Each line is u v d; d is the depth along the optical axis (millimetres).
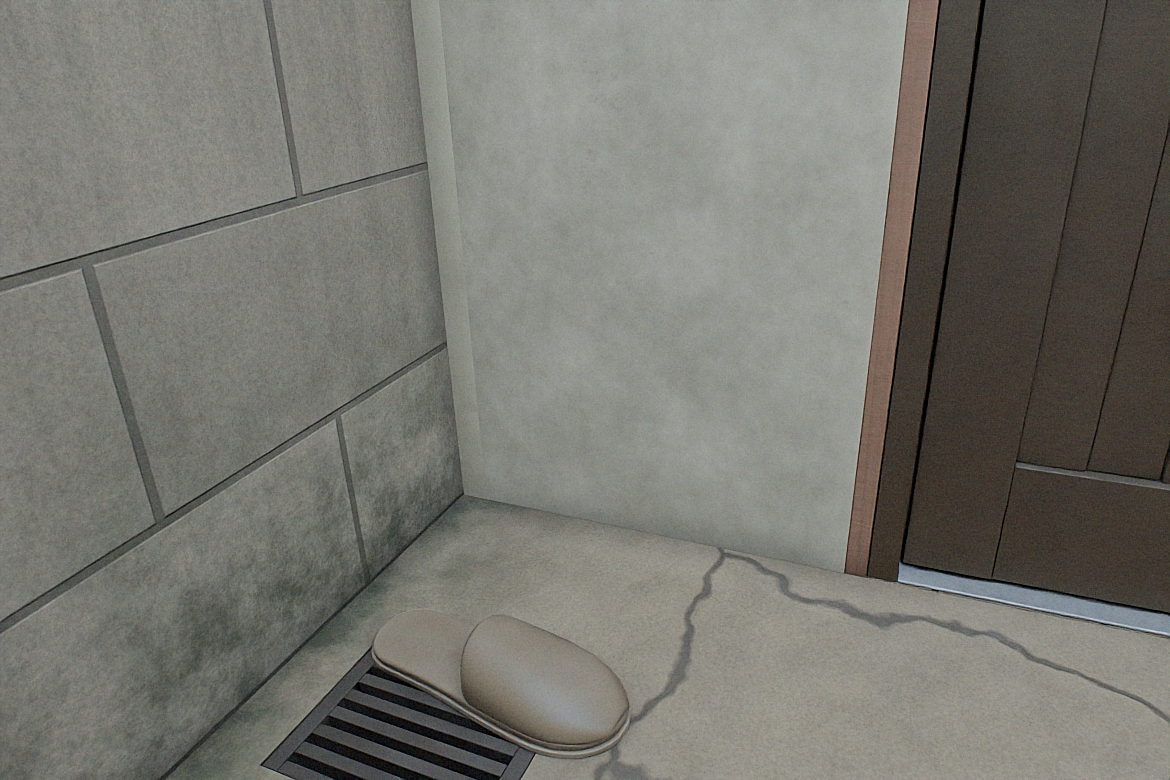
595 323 828
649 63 705
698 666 712
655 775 608
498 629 677
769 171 701
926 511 790
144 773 595
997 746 620
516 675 643
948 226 663
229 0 577
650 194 751
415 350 857
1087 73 602
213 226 592
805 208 701
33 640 502
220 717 661
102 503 536
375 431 810
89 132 494
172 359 574
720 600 794
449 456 950
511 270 843
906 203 667
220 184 593
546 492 941
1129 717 640
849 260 703
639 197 757
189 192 569
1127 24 589
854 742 629
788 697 675
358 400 778
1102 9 583
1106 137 622
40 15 456
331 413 744
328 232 708
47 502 500
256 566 679
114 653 559
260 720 667
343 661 730
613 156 751
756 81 676
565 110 752
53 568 509
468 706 661
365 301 769
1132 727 630
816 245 710
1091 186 638
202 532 620
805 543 831
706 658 721
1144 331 667
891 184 666
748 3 655
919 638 734
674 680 697
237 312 624
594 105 739
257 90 613
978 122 644
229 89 589
